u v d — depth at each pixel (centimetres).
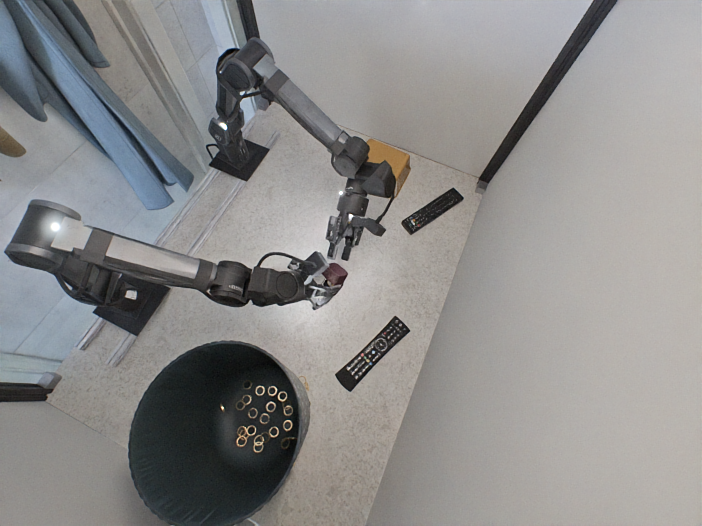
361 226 81.8
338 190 101.6
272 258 92.2
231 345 54.7
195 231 94.7
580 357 25.6
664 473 16.0
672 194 23.4
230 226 95.7
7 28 63.8
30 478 49.4
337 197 100.6
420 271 92.1
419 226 95.1
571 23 61.8
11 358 107.2
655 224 23.8
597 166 36.4
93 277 65.9
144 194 113.4
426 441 53.5
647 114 31.0
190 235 94.2
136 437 48.4
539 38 66.0
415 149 106.2
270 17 87.9
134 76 106.5
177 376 55.3
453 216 99.2
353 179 78.6
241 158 98.9
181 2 100.6
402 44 78.9
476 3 65.5
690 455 15.2
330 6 78.5
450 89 83.5
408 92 89.4
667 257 21.5
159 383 51.6
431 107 90.3
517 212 58.5
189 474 56.7
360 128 108.7
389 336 82.6
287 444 73.7
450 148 99.7
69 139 97.1
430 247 95.0
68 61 74.4
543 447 25.3
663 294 20.5
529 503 24.2
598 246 29.6
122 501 54.8
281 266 91.4
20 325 108.2
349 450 74.7
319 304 73.5
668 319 19.4
